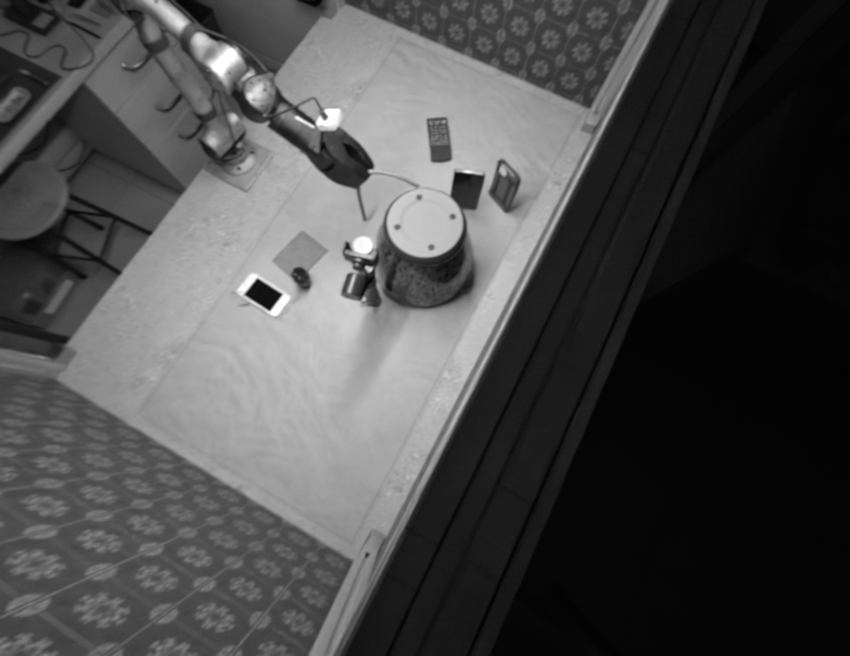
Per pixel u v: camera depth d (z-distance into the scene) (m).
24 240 1.872
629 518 1.595
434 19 1.195
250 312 1.045
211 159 1.121
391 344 1.027
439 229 0.862
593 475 1.634
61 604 0.405
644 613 1.514
